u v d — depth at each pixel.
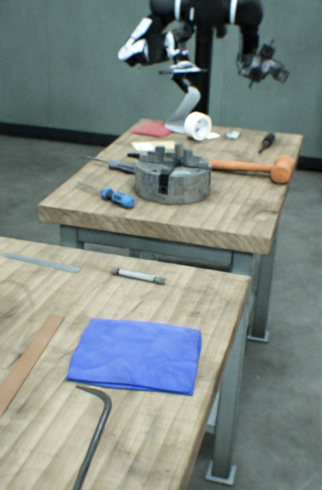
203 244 1.601
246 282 1.184
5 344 0.988
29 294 1.122
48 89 4.726
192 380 0.914
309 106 4.273
